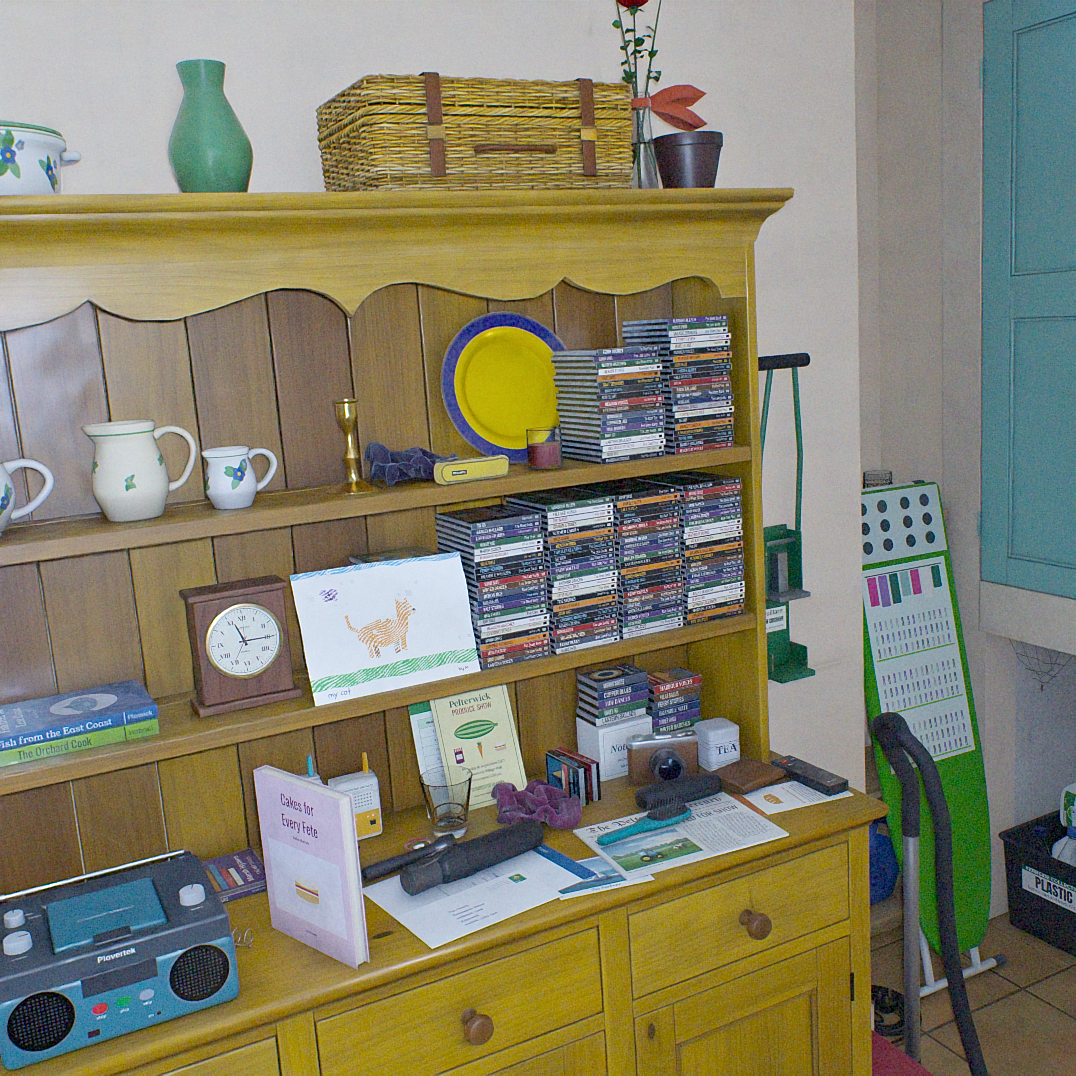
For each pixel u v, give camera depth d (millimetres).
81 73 1673
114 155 1708
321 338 1832
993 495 3013
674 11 2111
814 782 1972
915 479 3279
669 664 2238
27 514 1668
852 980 1951
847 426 2438
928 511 3023
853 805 1907
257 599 1693
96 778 1763
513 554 1814
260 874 1782
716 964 1813
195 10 1733
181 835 1836
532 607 1835
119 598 1742
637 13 2077
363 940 1524
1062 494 2837
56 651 1711
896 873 3311
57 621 1706
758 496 2003
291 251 1569
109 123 1699
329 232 1581
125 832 1794
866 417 3342
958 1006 2379
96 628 1733
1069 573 2839
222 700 1689
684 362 1914
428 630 1776
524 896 1672
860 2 3132
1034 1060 2678
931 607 3000
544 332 1995
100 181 1704
